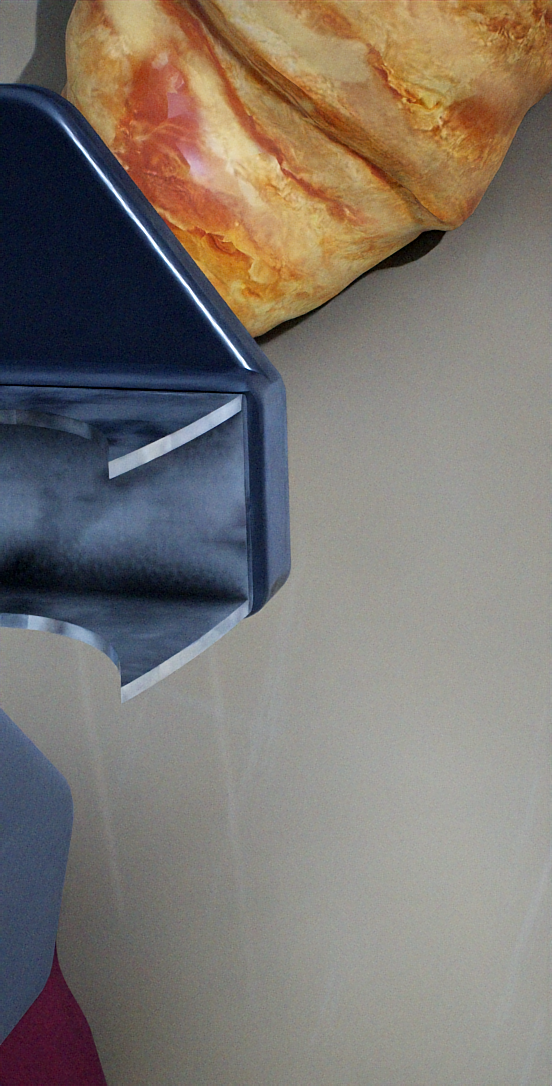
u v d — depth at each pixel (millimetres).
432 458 277
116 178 118
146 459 107
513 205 273
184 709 292
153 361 120
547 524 270
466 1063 272
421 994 275
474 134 252
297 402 286
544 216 271
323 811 282
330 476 283
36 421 114
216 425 113
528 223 272
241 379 117
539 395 271
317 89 246
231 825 288
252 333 276
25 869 98
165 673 111
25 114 118
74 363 121
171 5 256
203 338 119
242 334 120
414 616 277
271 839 285
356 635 281
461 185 259
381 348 280
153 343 120
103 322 120
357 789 280
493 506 273
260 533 119
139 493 119
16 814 95
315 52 244
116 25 262
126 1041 294
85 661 299
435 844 275
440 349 277
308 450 285
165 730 293
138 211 118
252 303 269
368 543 280
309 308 277
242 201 260
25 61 307
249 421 117
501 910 271
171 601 119
